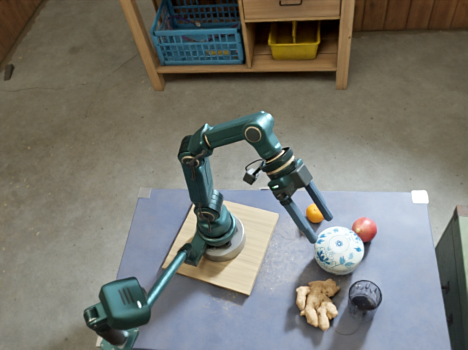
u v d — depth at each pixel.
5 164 2.506
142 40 2.384
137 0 3.318
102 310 0.746
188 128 2.481
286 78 2.612
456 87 2.395
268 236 1.303
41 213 2.269
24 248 2.158
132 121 2.572
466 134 2.205
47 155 2.503
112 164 2.399
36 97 2.814
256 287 1.237
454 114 2.289
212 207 1.109
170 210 1.427
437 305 1.144
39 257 2.116
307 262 1.261
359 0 2.582
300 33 2.579
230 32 2.321
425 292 1.168
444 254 1.519
